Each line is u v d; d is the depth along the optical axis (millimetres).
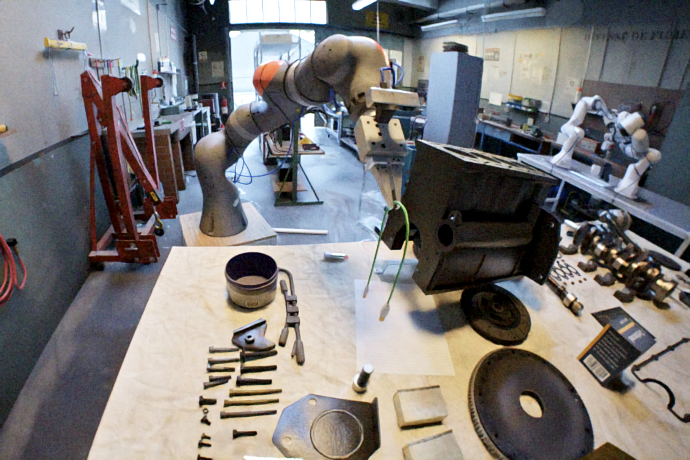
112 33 2197
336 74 457
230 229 1213
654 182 1039
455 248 406
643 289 329
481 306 497
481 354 405
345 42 428
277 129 2820
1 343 928
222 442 338
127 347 1321
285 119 898
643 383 189
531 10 1996
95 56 1948
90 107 1639
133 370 458
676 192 848
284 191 2906
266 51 4270
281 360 482
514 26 2713
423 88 5209
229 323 576
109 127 1412
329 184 3329
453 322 499
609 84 1478
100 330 1416
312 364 468
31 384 1011
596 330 334
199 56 6109
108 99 1340
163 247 2231
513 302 481
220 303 633
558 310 429
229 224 1208
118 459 296
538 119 2736
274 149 2751
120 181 1565
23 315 1130
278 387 429
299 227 2434
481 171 392
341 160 4242
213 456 316
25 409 877
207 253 823
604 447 146
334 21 5724
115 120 1416
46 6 1212
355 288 646
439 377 389
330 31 5778
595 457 143
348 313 577
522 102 2994
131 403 393
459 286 469
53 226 1502
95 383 1093
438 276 450
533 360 332
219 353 503
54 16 1317
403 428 321
